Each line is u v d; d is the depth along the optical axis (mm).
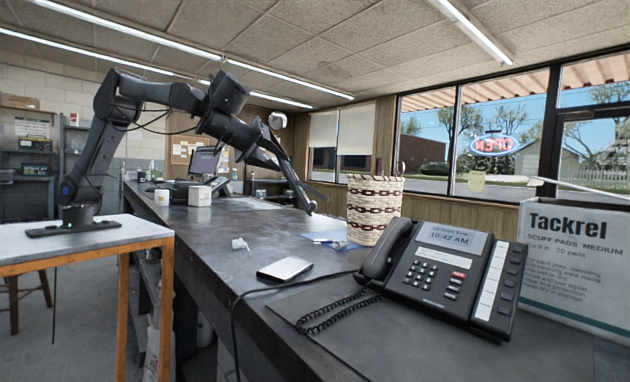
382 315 461
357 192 894
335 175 5989
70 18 2846
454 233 555
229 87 531
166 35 2984
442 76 3803
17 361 1642
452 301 447
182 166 5482
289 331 406
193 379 921
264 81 4512
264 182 6212
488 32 2550
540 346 406
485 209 3623
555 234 484
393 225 610
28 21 2999
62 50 3736
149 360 1004
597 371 369
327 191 6107
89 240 679
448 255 520
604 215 445
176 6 2468
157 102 609
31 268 578
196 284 734
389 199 912
